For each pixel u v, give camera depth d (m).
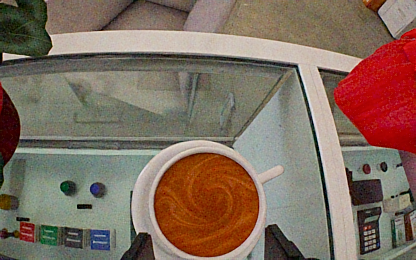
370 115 0.288
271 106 0.452
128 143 0.723
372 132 0.287
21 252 0.478
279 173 0.190
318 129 0.299
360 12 2.317
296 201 0.348
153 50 0.301
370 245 0.654
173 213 0.167
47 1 0.603
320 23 1.959
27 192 0.551
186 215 0.168
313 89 0.325
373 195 0.725
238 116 1.380
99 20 0.826
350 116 0.312
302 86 0.332
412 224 0.692
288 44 0.354
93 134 1.182
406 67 0.237
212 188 0.179
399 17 2.074
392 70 0.253
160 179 0.174
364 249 0.646
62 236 0.507
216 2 0.719
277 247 0.101
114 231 0.557
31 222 0.497
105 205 0.591
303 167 0.333
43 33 0.152
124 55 0.298
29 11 0.149
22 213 0.524
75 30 0.751
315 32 1.875
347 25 2.080
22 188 0.551
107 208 0.589
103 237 0.505
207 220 0.169
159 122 1.278
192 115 0.888
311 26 1.901
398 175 0.814
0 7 0.113
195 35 0.324
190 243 0.160
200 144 0.244
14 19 0.126
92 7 0.756
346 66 0.366
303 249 0.313
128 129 1.231
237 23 1.707
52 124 1.154
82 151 0.557
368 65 0.289
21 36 0.130
